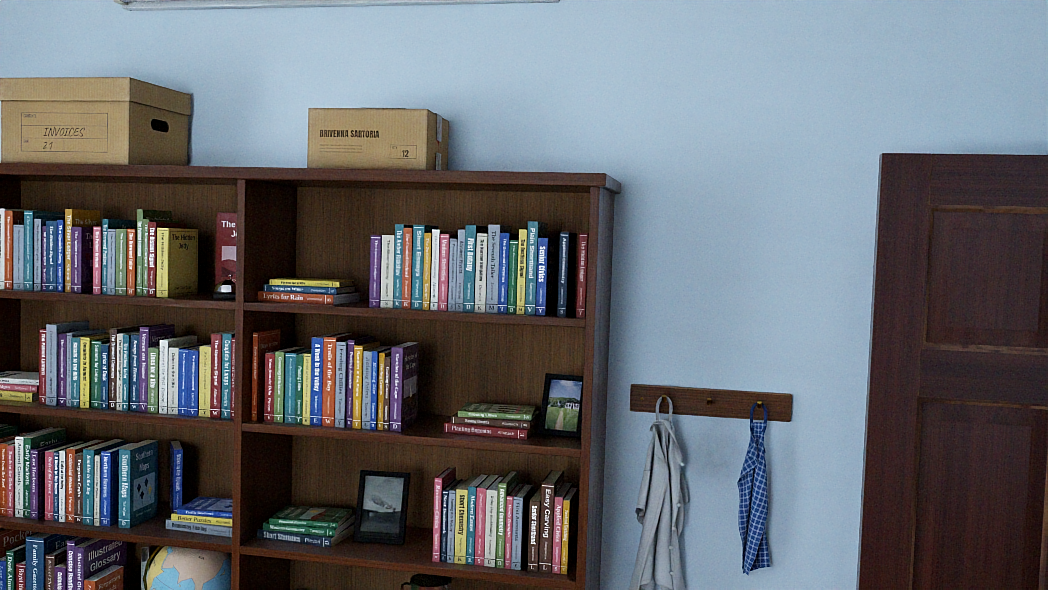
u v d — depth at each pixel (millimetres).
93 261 2445
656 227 2407
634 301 2428
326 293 2353
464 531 2278
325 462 2609
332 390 2328
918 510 2165
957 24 2238
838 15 2292
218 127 2643
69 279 2469
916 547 2170
